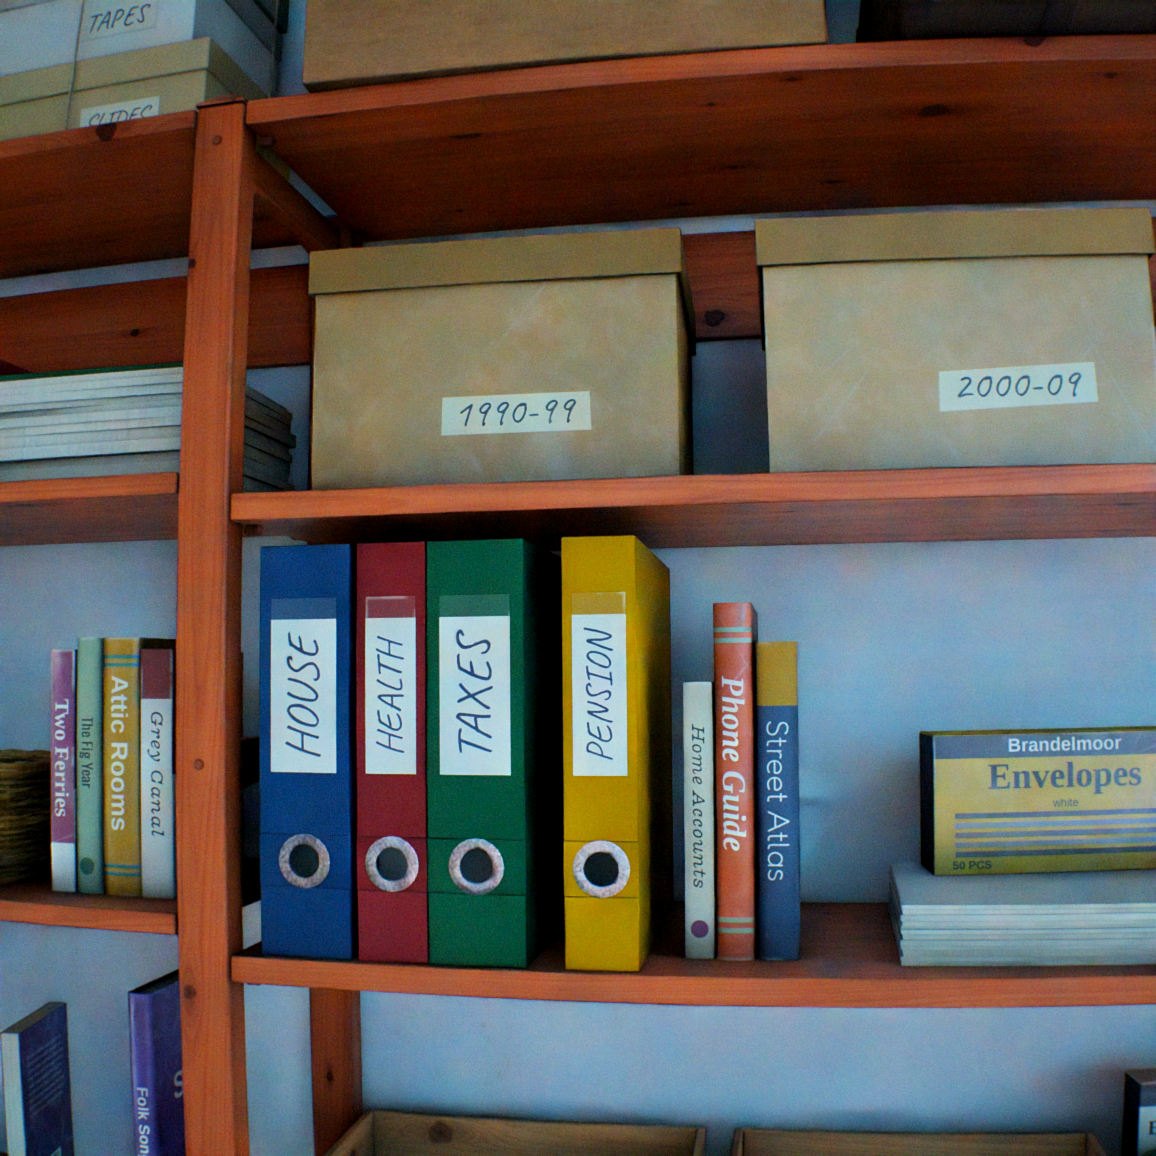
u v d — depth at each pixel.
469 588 0.911
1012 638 1.134
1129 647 1.114
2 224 1.167
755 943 0.915
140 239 1.233
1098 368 0.865
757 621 1.085
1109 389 0.863
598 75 0.919
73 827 1.010
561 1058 1.177
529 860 0.901
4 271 1.307
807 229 0.904
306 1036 1.223
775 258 0.906
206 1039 0.913
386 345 0.957
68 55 1.094
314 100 0.959
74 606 1.305
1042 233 0.875
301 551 0.937
